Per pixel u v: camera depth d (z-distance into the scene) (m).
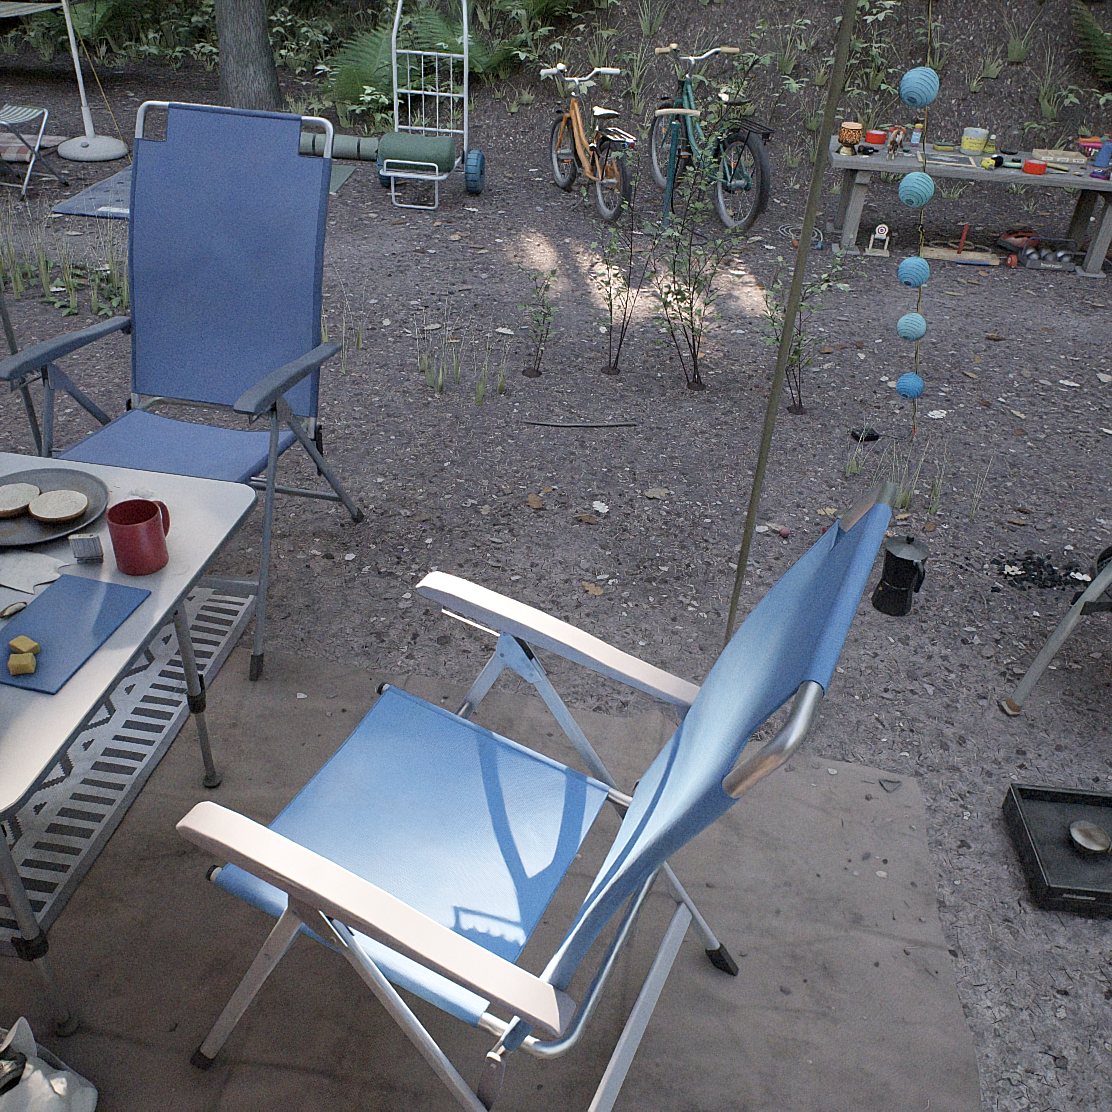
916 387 3.349
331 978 1.861
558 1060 1.759
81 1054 1.725
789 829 2.203
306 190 2.570
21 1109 1.527
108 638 1.545
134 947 1.892
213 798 2.190
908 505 3.329
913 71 2.302
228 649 2.580
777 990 1.889
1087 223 5.594
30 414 2.544
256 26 7.219
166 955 1.883
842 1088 1.744
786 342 2.168
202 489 1.904
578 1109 1.692
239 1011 1.540
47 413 2.469
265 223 2.612
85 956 1.873
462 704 1.850
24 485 1.837
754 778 0.908
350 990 1.844
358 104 7.541
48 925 1.915
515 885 1.578
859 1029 1.833
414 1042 1.356
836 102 1.907
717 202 5.681
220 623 2.655
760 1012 1.849
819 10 6.788
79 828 2.099
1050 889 2.013
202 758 2.283
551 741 2.382
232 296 2.690
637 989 1.876
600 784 1.724
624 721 2.436
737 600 2.547
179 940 1.909
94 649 1.515
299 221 2.586
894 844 2.184
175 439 2.657
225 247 2.653
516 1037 1.298
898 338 4.515
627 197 5.398
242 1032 1.771
